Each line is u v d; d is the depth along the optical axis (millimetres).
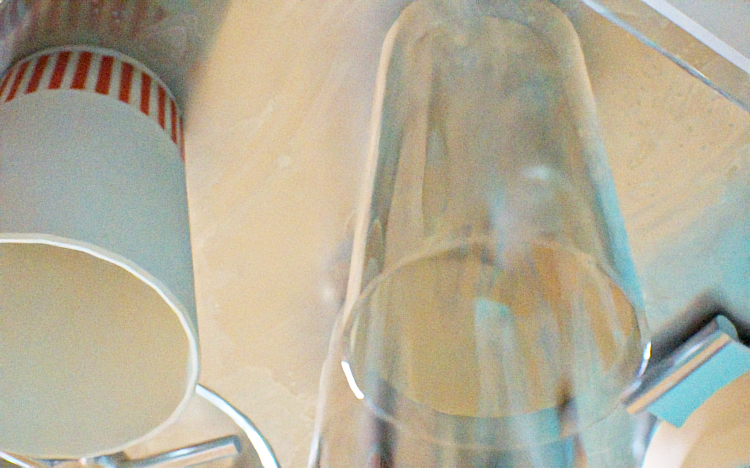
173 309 498
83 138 478
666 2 357
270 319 586
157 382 492
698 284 572
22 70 512
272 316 585
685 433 602
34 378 505
